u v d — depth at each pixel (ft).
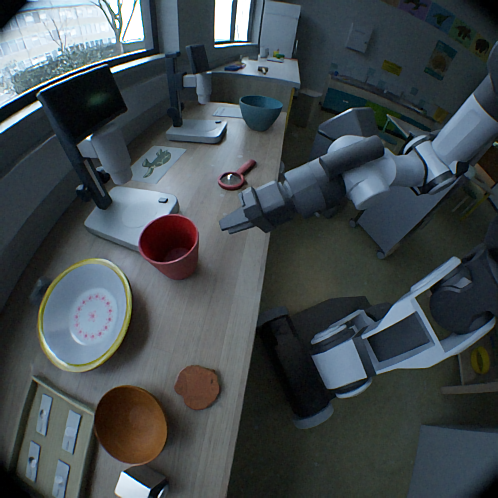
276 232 4.674
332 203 0.978
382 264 4.527
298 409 2.249
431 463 1.716
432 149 1.047
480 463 1.031
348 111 3.086
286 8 5.759
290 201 1.025
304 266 4.248
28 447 0.458
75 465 0.505
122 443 0.615
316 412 2.158
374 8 5.692
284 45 7.349
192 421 0.805
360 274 4.291
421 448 2.091
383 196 0.912
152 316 1.092
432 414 2.534
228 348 1.054
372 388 2.912
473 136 0.708
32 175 0.927
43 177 1.029
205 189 1.740
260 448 2.287
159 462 0.647
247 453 2.225
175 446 0.713
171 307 1.141
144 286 1.187
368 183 0.862
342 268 4.328
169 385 0.893
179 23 1.994
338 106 10.116
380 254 4.504
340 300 3.292
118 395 0.738
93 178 1.127
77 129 0.644
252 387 2.850
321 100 10.764
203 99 1.891
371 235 4.569
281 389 2.868
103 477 0.523
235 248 1.430
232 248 1.427
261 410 2.648
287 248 4.458
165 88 2.254
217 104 3.087
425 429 2.279
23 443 0.458
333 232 4.898
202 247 1.403
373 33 6.869
